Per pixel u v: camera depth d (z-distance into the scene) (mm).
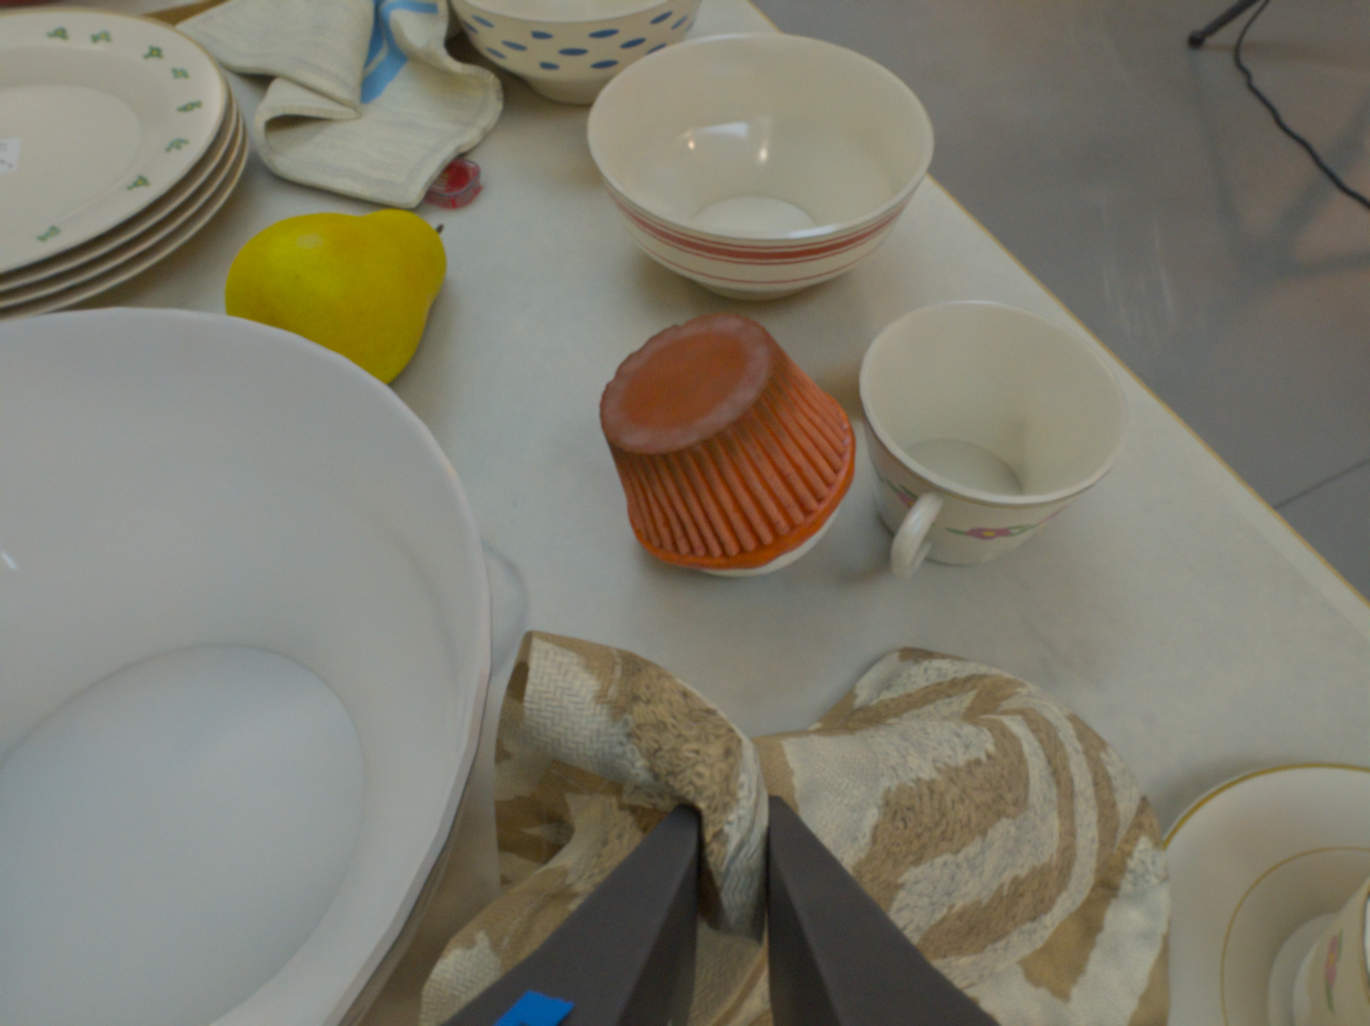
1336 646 301
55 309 386
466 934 125
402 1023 239
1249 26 1853
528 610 307
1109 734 284
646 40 423
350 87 445
